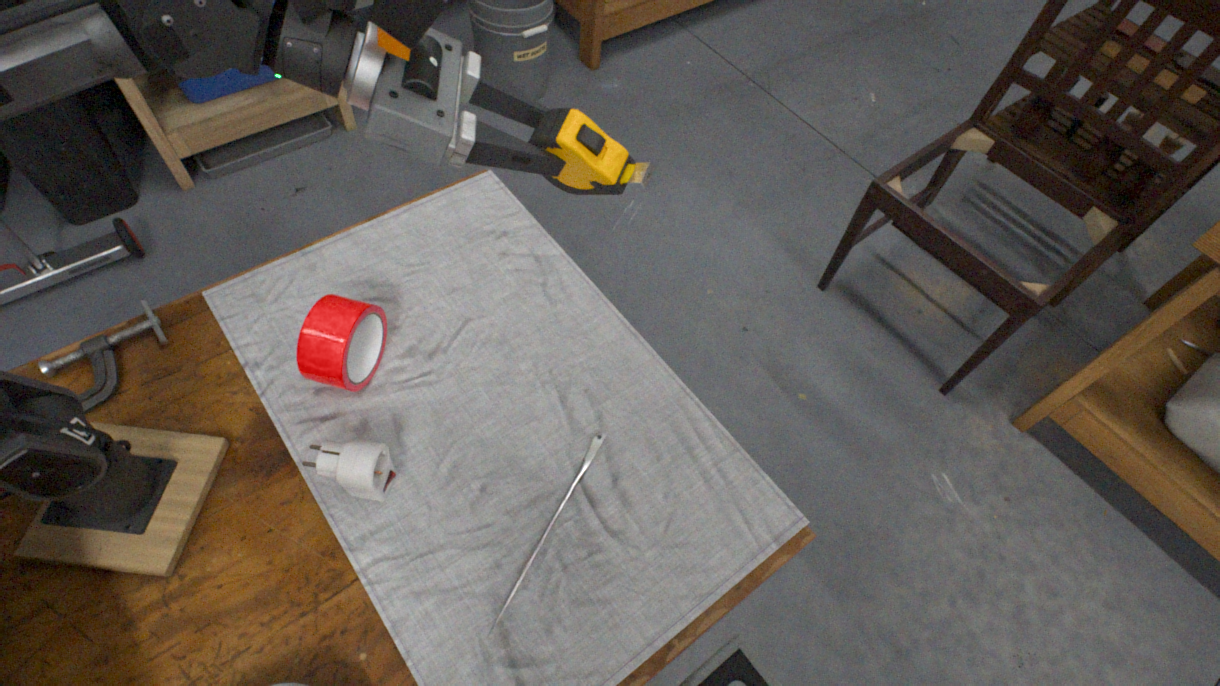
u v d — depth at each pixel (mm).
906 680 1474
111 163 1891
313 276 873
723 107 2524
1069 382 1657
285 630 643
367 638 646
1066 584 1624
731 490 759
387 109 456
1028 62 2872
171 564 657
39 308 1799
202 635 635
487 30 2182
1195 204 2449
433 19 432
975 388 1917
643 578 697
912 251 2195
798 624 1519
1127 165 2057
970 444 1815
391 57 486
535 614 669
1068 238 2292
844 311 2031
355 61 470
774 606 1536
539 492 739
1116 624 1581
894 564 1614
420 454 751
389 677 629
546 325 862
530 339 848
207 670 619
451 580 680
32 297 1816
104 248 1845
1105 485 1781
